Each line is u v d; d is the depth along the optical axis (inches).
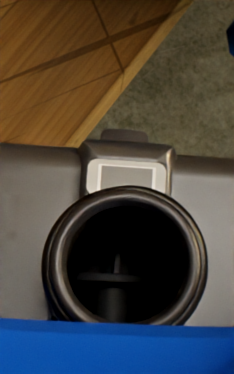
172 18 10.41
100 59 10.05
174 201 3.74
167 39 48.42
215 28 49.26
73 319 3.62
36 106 9.80
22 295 4.46
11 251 4.53
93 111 9.95
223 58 49.13
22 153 4.69
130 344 2.53
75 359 2.42
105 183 4.52
